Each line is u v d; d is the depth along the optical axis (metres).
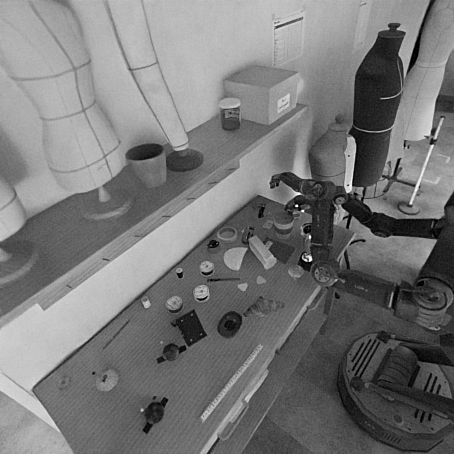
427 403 1.322
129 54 0.741
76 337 1.118
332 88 2.061
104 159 0.726
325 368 1.898
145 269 1.272
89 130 0.678
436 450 1.587
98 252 0.721
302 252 1.358
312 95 1.872
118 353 1.111
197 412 0.950
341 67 2.052
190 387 1.007
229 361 1.061
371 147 1.814
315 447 1.603
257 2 1.215
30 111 0.747
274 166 1.824
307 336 1.806
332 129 1.528
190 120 1.166
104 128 0.713
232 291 1.275
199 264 1.399
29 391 1.046
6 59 0.544
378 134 1.778
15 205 0.622
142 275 1.271
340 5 1.740
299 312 1.184
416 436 1.413
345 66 2.097
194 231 1.438
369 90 1.606
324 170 1.587
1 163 0.739
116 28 0.706
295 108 1.264
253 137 1.099
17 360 0.967
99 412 0.969
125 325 1.189
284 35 1.428
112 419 0.951
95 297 1.120
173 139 0.920
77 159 0.676
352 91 2.368
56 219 0.820
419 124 2.551
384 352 1.694
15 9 0.536
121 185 0.922
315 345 2.010
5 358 0.934
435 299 0.919
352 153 1.628
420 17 3.060
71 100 0.628
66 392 1.021
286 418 1.710
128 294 1.248
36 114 0.759
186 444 0.889
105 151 0.723
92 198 0.843
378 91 1.589
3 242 0.766
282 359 1.716
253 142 1.070
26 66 0.551
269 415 1.728
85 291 1.075
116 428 0.932
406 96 2.496
